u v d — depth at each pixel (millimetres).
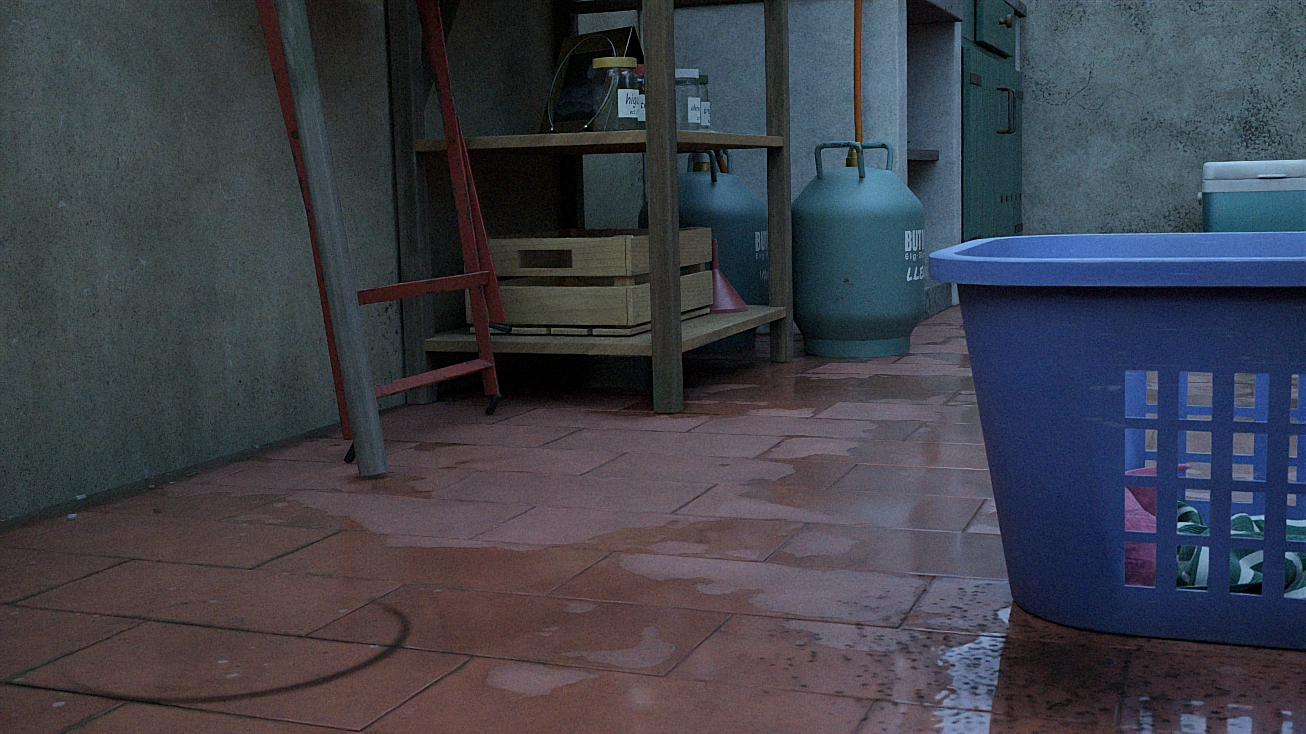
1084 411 973
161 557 1302
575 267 2125
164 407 1689
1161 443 960
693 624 1062
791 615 1077
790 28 2913
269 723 888
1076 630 1024
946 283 3458
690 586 1162
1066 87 4564
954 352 2631
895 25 2835
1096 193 4573
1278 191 4052
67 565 1281
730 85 2975
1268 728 838
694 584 1167
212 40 1754
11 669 1003
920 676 940
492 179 2439
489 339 2037
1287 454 933
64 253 1537
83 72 1557
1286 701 879
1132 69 4487
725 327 2230
